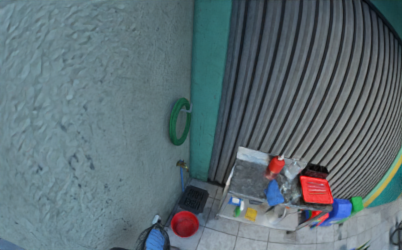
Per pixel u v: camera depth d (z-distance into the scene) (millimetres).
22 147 134
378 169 735
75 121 303
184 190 1733
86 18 224
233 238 1237
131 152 597
